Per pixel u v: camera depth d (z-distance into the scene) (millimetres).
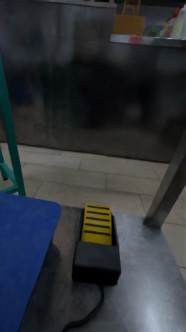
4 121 472
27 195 760
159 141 1180
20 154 1176
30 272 210
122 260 331
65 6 832
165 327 245
